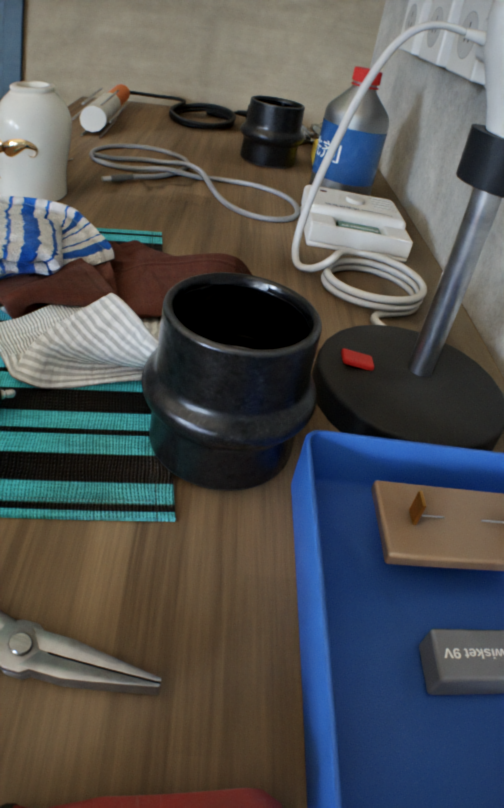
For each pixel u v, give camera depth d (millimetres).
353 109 443
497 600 277
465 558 256
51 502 282
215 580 267
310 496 265
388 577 280
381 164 895
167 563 270
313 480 272
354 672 237
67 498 286
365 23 980
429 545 259
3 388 342
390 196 788
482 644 236
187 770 197
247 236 584
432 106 679
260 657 240
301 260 559
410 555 254
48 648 215
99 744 199
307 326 291
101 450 316
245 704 222
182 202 634
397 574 282
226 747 206
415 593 274
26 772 185
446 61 577
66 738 198
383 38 948
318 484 322
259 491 316
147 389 289
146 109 993
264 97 789
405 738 215
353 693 229
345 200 627
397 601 269
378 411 353
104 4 960
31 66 1031
